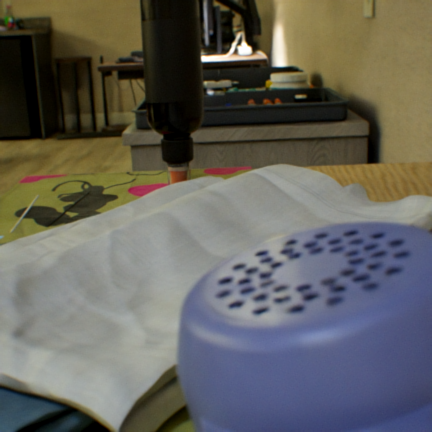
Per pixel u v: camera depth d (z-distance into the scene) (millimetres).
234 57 3256
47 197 649
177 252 397
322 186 499
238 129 1230
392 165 722
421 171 689
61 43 6458
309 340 135
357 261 172
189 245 405
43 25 6403
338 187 503
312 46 2066
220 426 148
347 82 1530
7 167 4942
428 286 141
